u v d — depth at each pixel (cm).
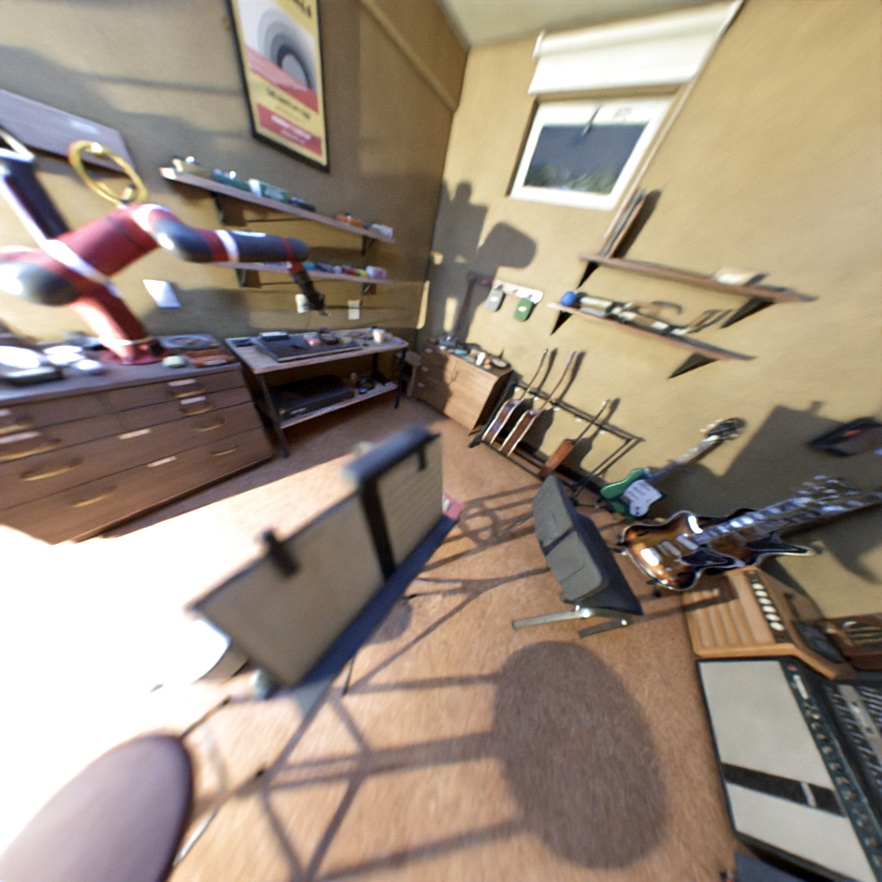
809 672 92.9
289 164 116.6
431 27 126.7
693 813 85.1
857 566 114.4
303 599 33.6
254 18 87.4
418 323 264.5
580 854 73.8
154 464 107.0
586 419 178.8
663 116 118.4
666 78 108.2
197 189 99.7
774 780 81.9
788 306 113.8
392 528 47.8
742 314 117.6
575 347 177.4
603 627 105.2
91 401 82.0
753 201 108.3
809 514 126.3
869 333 103.9
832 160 94.1
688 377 145.7
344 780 74.6
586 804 81.4
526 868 70.1
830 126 91.8
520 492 194.3
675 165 117.4
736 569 134.2
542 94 135.5
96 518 101.7
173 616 94.3
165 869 41.0
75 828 41.7
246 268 113.6
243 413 125.7
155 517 120.2
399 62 127.3
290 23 93.9
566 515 85.6
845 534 124.7
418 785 76.9
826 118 91.7
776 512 110.2
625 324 149.3
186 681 67.2
